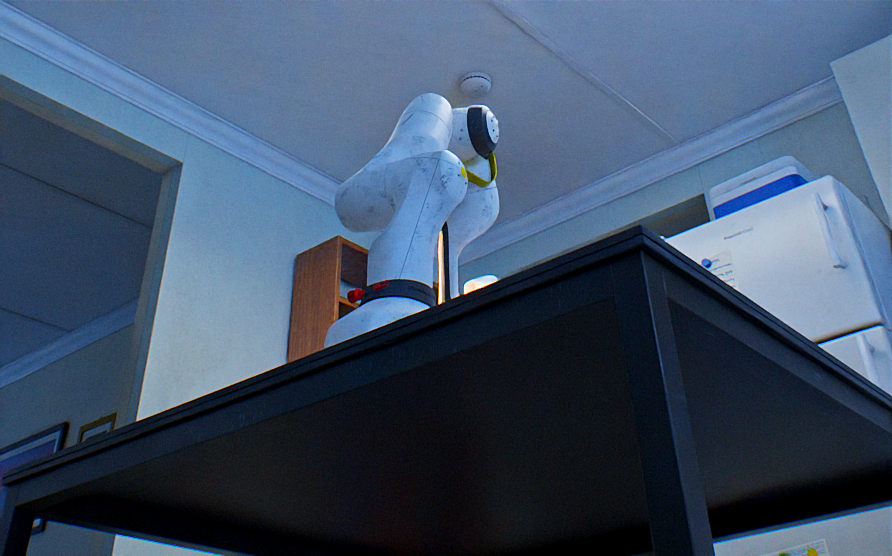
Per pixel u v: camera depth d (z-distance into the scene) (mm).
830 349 2260
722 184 3069
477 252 4107
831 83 3316
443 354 1212
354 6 2963
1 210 3834
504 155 3632
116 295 4449
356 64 3182
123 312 4531
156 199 3801
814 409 1415
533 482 1818
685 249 2671
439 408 1483
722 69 3267
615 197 3759
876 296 2282
